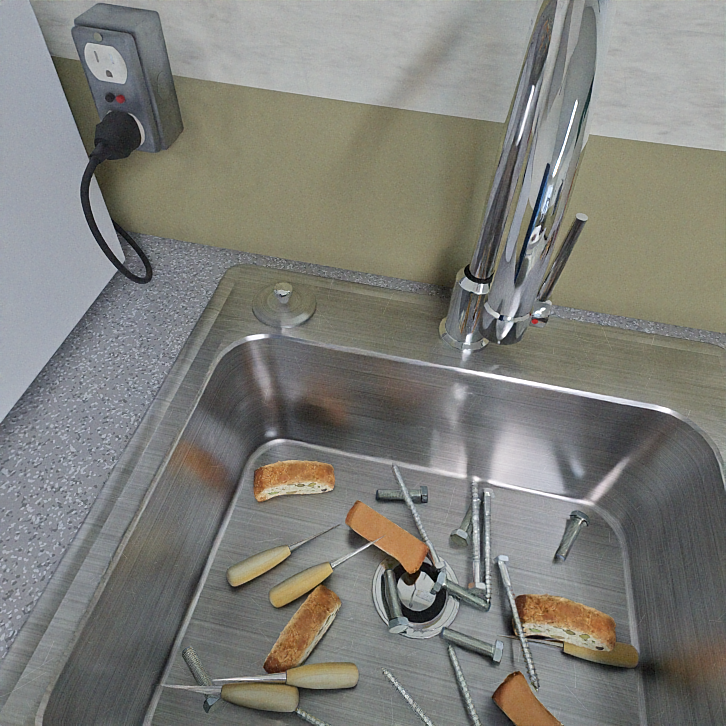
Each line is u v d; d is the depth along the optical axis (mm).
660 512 568
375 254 614
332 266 640
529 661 514
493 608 571
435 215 561
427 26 438
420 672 532
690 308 582
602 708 520
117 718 452
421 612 565
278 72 488
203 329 565
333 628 553
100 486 455
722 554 463
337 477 658
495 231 466
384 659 537
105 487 451
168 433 487
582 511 644
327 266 640
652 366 560
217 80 505
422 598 571
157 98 490
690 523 515
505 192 438
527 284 262
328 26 452
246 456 661
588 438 576
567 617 530
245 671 526
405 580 582
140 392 516
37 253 477
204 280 617
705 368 561
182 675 522
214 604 563
